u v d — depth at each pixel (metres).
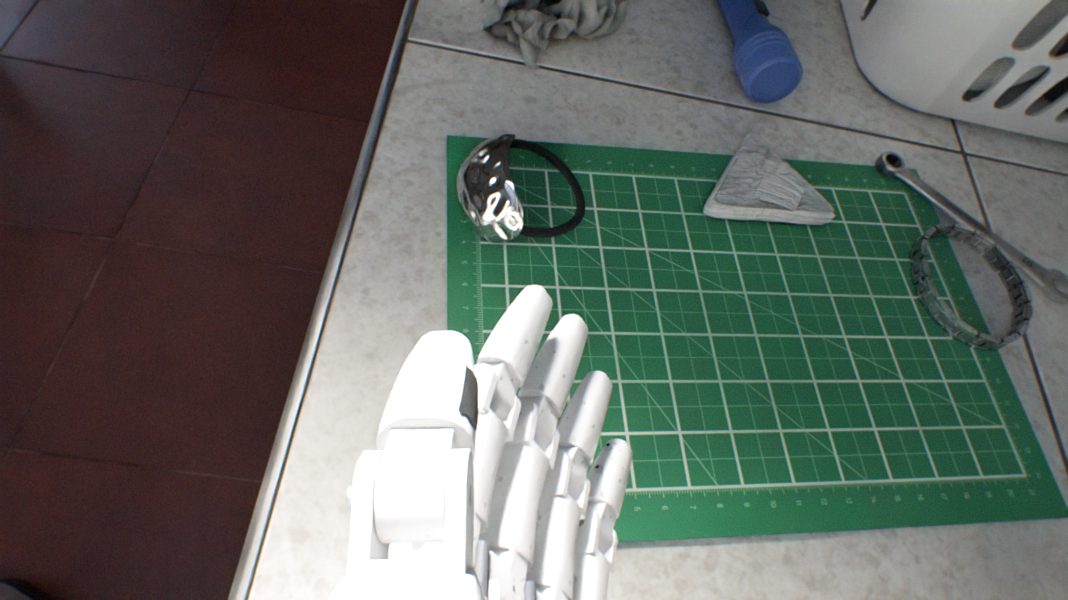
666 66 0.423
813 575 0.276
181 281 1.299
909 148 0.426
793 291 0.345
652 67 0.420
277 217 1.410
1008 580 0.290
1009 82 0.408
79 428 1.131
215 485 1.125
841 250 0.366
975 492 0.305
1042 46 0.380
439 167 0.349
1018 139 0.451
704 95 0.415
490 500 0.147
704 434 0.296
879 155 0.417
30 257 1.268
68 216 1.325
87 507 1.073
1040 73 0.406
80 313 1.231
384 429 0.090
